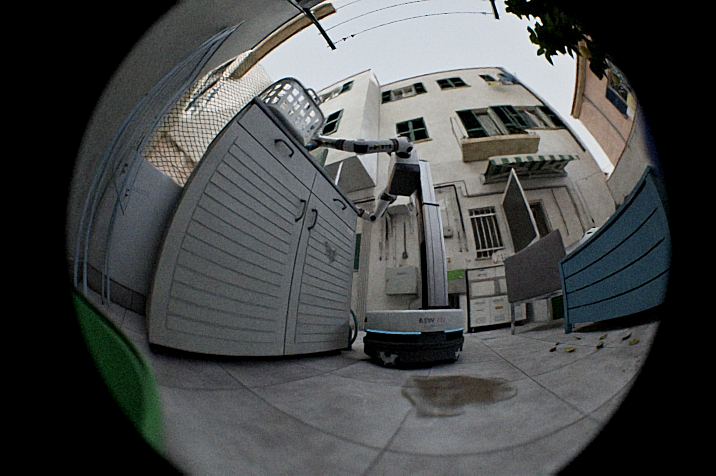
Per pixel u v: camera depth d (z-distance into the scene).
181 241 0.318
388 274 3.114
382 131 5.185
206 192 0.393
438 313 0.709
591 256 0.438
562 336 0.552
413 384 0.458
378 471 0.097
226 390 0.226
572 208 2.148
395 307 3.015
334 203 1.048
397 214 3.754
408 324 0.700
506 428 0.129
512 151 2.996
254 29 0.466
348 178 4.114
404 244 3.405
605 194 1.679
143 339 0.185
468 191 3.301
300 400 0.298
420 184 1.257
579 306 0.524
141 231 0.390
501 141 2.858
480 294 2.110
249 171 0.541
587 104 2.106
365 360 0.806
